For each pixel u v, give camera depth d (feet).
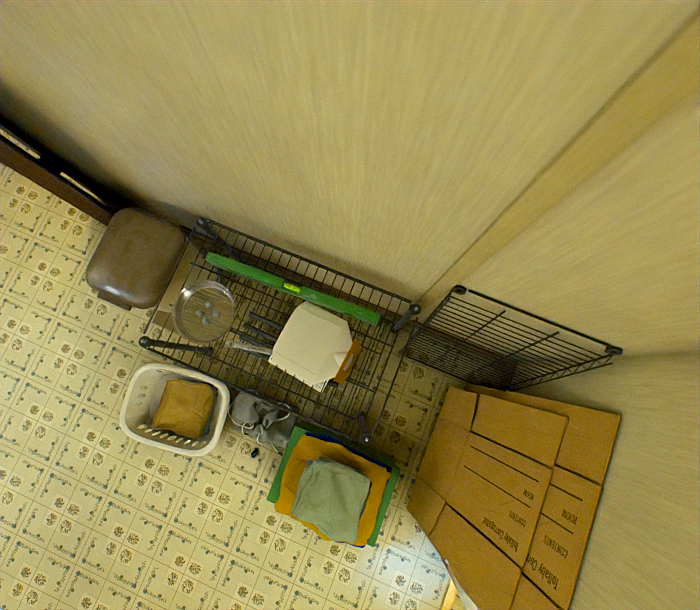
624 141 0.949
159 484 4.209
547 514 2.551
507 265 1.945
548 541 2.462
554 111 0.971
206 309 3.019
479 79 0.970
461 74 0.977
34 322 4.525
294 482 3.479
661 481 1.934
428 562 4.042
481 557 2.872
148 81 1.640
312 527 3.384
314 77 1.203
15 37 1.748
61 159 3.745
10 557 4.110
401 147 1.366
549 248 1.620
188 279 3.722
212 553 4.087
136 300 3.230
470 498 3.224
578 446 2.540
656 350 2.235
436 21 0.870
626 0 0.691
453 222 1.741
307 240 2.963
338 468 3.355
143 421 4.150
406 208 1.795
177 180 2.842
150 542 4.114
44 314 4.539
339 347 2.842
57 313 4.539
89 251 4.658
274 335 4.457
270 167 1.968
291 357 2.888
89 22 1.407
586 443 2.492
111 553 4.102
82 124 2.512
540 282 1.980
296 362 2.872
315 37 1.052
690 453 1.842
